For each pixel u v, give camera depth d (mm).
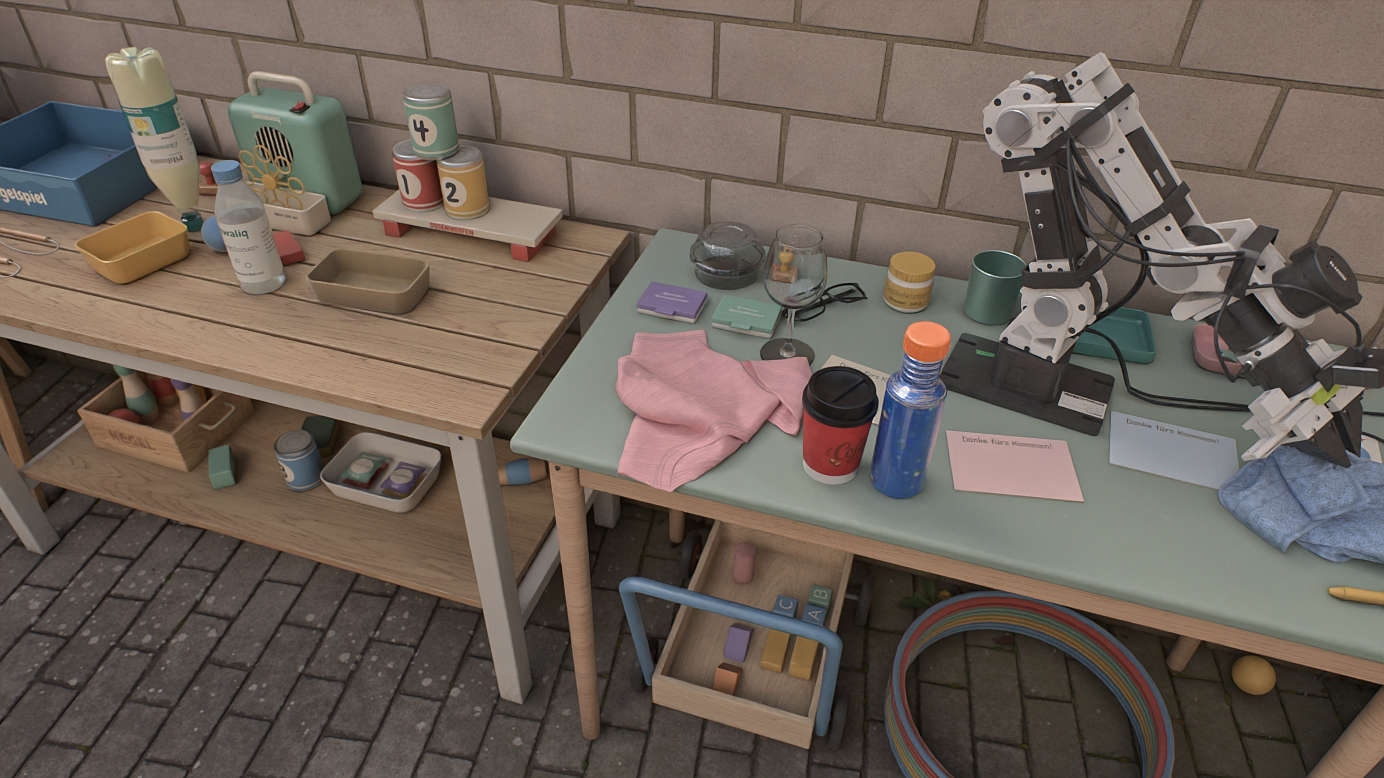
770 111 1396
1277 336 978
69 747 1578
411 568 1636
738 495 1070
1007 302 1318
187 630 1765
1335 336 1330
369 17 1511
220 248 1490
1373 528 990
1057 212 1055
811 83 1347
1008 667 1724
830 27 1292
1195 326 1306
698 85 1404
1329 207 1232
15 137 1713
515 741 1595
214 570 1881
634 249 1627
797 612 1741
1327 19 1105
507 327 1359
